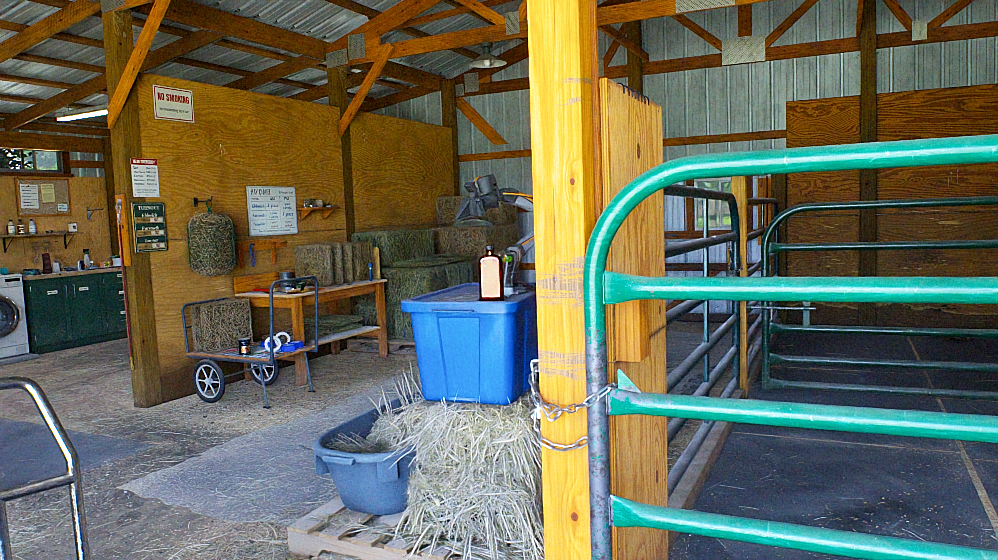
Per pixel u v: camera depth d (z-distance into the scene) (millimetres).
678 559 2635
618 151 1824
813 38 7298
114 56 4878
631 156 1935
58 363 6986
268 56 7240
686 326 7799
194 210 5480
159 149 5187
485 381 2665
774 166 1414
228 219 5489
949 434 1323
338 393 5391
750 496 3178
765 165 1420
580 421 1735
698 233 7888
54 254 8177
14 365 6957
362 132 7397
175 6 5454
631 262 1942
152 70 7145
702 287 1500
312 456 3957
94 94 7561
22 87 6928
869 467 3454
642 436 2067
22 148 7810
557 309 1731
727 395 4172
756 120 7633
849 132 7189
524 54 8687
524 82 8725
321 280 6163
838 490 3196
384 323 6671
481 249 7734
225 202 5758
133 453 4103
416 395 3539
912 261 7057
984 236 6759
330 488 3478
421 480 2625
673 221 8039
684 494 3011
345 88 7136
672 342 6903
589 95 1709
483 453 2530
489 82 8933
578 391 1729
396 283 6834
